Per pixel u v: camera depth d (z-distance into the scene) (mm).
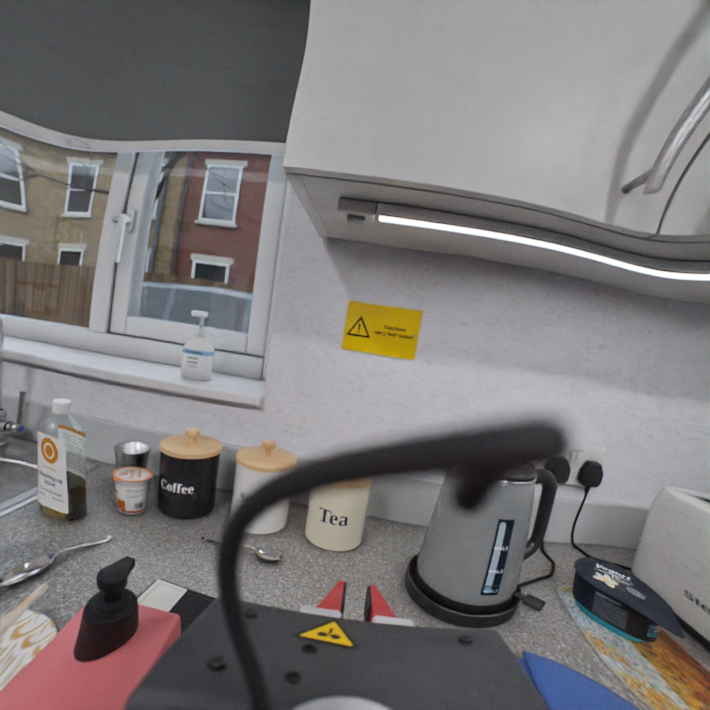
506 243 575
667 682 466
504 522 482
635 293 704
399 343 749
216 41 809
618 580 518
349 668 118
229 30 804
